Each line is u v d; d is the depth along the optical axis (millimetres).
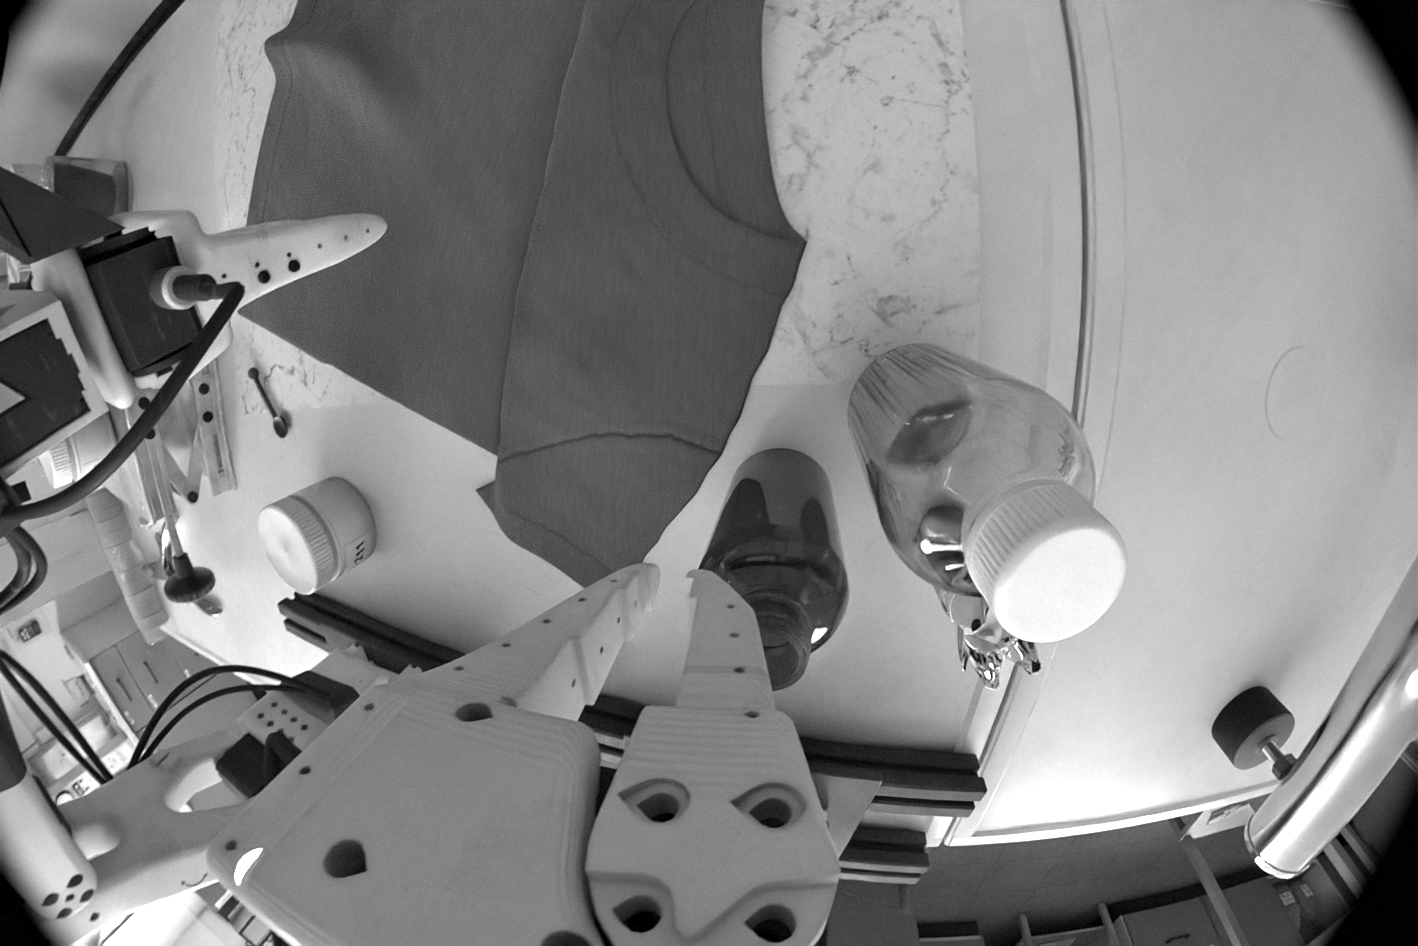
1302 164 110
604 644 92
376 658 278
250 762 160
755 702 63
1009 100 148
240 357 280
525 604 279
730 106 167
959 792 217
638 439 227
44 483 429
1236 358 150
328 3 183
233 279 95
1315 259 121
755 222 186
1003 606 77
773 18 157
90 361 71
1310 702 177
